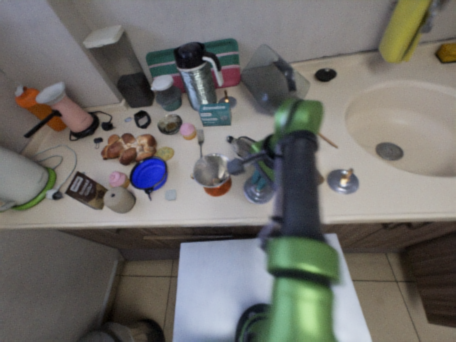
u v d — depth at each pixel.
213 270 0.674
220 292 0.636
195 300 0.636
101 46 0.675
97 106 0.931
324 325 0.132
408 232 0.823
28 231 0.846
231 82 0.881
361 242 0.999
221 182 0.549
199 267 0.687
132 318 1.242
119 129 0.864
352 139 0.637
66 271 1.003
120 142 0.720
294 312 0.137
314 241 0.152
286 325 0.136
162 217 0.606
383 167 0.570
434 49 0.767
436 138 0.740
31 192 0.690
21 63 0.761
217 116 0.726
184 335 0.593
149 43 0.798
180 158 0.718
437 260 0.878
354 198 0.538
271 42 0.782
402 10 0.593
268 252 0.170
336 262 0.148
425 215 0.485
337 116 0.697
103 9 0.705
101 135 0.864
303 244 0.151
